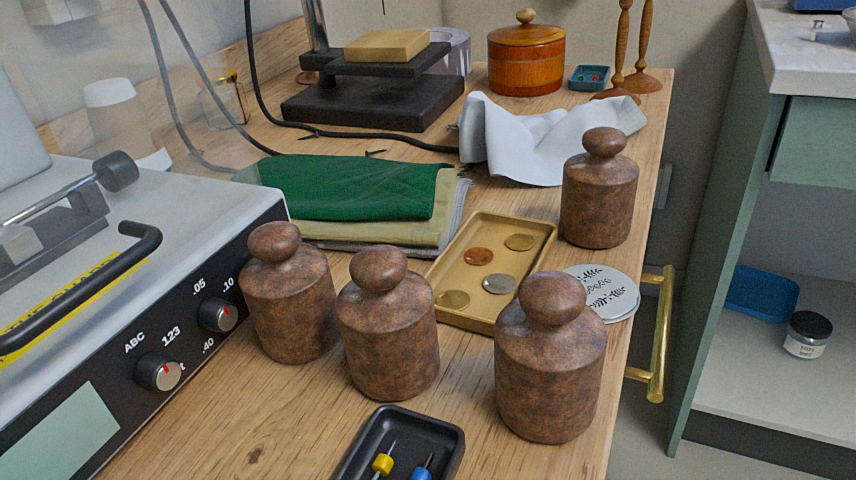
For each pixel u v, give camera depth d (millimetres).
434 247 389
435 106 614
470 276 372
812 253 1350
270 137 632
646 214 420
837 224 1285
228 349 338
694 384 1046
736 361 1176
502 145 465
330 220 428
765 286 1364
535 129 525
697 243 1361
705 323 966
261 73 814
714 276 959
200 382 317
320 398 298
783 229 1348
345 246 409
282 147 603
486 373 302
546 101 644
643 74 646
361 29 1073
